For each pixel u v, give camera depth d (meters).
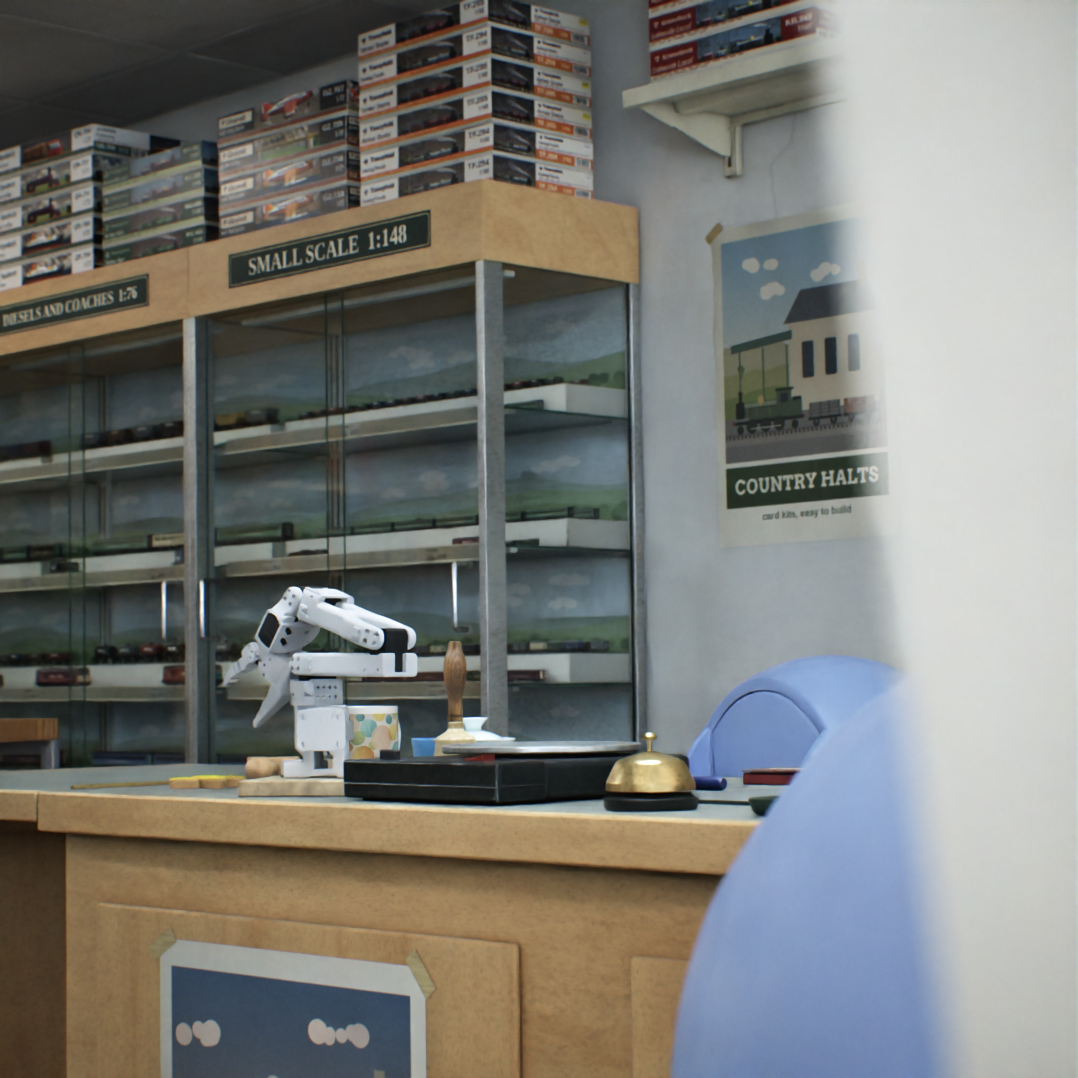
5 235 5.613
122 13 4.924
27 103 5.658
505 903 2.145
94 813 2.548
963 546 0.221
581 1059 2.071
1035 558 0.216
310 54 5.261
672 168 4.574
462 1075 2.168
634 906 2.032
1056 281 0.210
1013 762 0.221
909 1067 0.904
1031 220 0.211
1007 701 0.221
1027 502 0.216
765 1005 0.971
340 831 2.255
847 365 4.254
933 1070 0.897
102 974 2.581
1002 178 0.213
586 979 2.070
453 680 2.633
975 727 0.223
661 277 4.587
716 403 4.475
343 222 4.614
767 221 4.398
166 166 5.147
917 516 0.225
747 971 0.992
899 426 0.225
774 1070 0.956
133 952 2.541
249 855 2.415
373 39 4.667
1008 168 0.212
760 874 1.022
